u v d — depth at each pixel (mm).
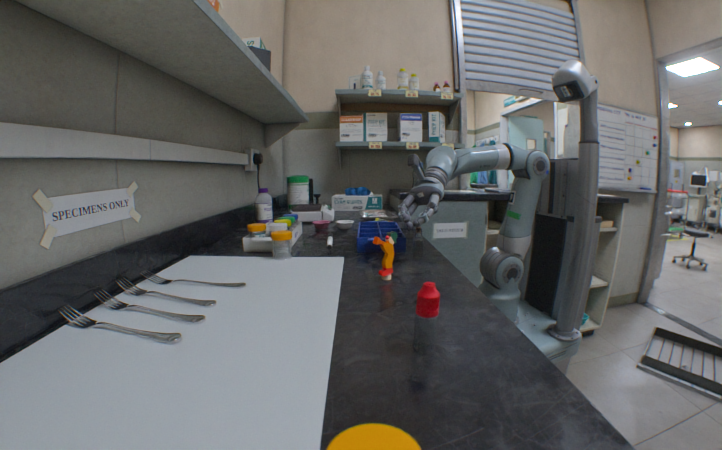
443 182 588
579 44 1403
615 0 1359
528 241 679
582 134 536
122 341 239
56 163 262
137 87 411
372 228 769
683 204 5416
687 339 1115
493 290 712
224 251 625
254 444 148
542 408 167
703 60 2013
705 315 1350
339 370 234
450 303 363
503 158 646
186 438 142
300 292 405
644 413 789
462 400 189
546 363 218
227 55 456
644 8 1356
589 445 123
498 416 168
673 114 4358
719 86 2452
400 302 373
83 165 311
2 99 172
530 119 4218
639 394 902
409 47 1464
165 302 345
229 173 864
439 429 163
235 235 802
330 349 265
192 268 495
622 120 1518
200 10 294
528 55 1439
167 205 540
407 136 1379
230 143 861
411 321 321
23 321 194
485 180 4946
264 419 171
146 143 438
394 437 107
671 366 946
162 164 517
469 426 163
